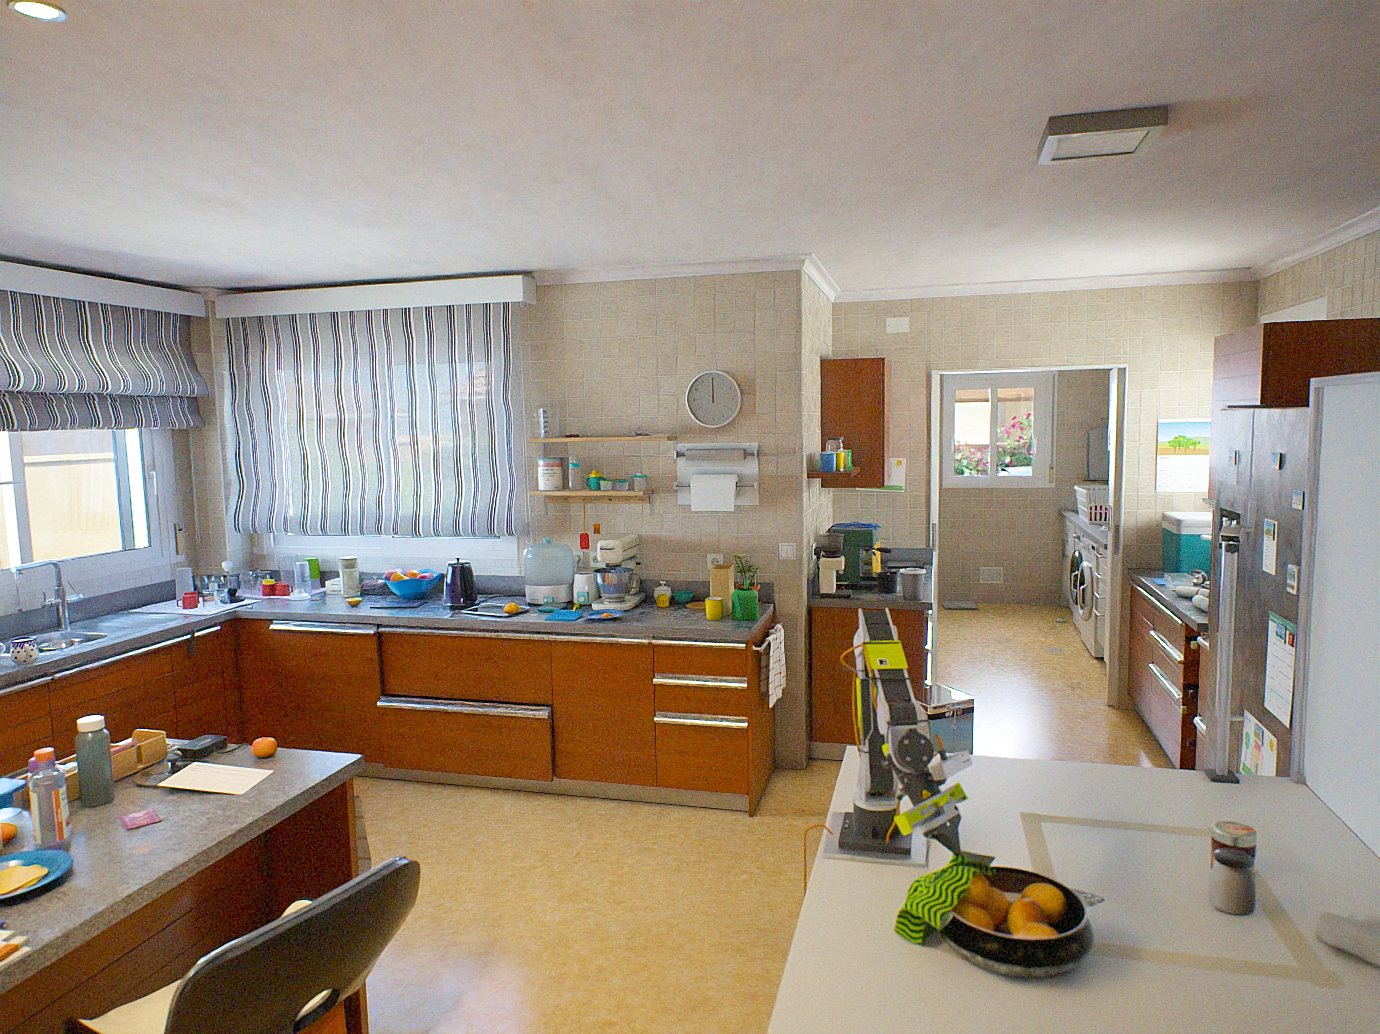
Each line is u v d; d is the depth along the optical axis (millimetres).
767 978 2914
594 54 1941
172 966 2211
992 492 8525
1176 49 1977
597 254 4244
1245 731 2964
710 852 3772
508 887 3520
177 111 2236
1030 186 3140
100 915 1676
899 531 5714
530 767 4307
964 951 1429
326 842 2464
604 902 3396
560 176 2893
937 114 2371
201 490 5161
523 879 3580
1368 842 1807
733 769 4097
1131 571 5283
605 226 3643
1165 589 4712
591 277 4632
